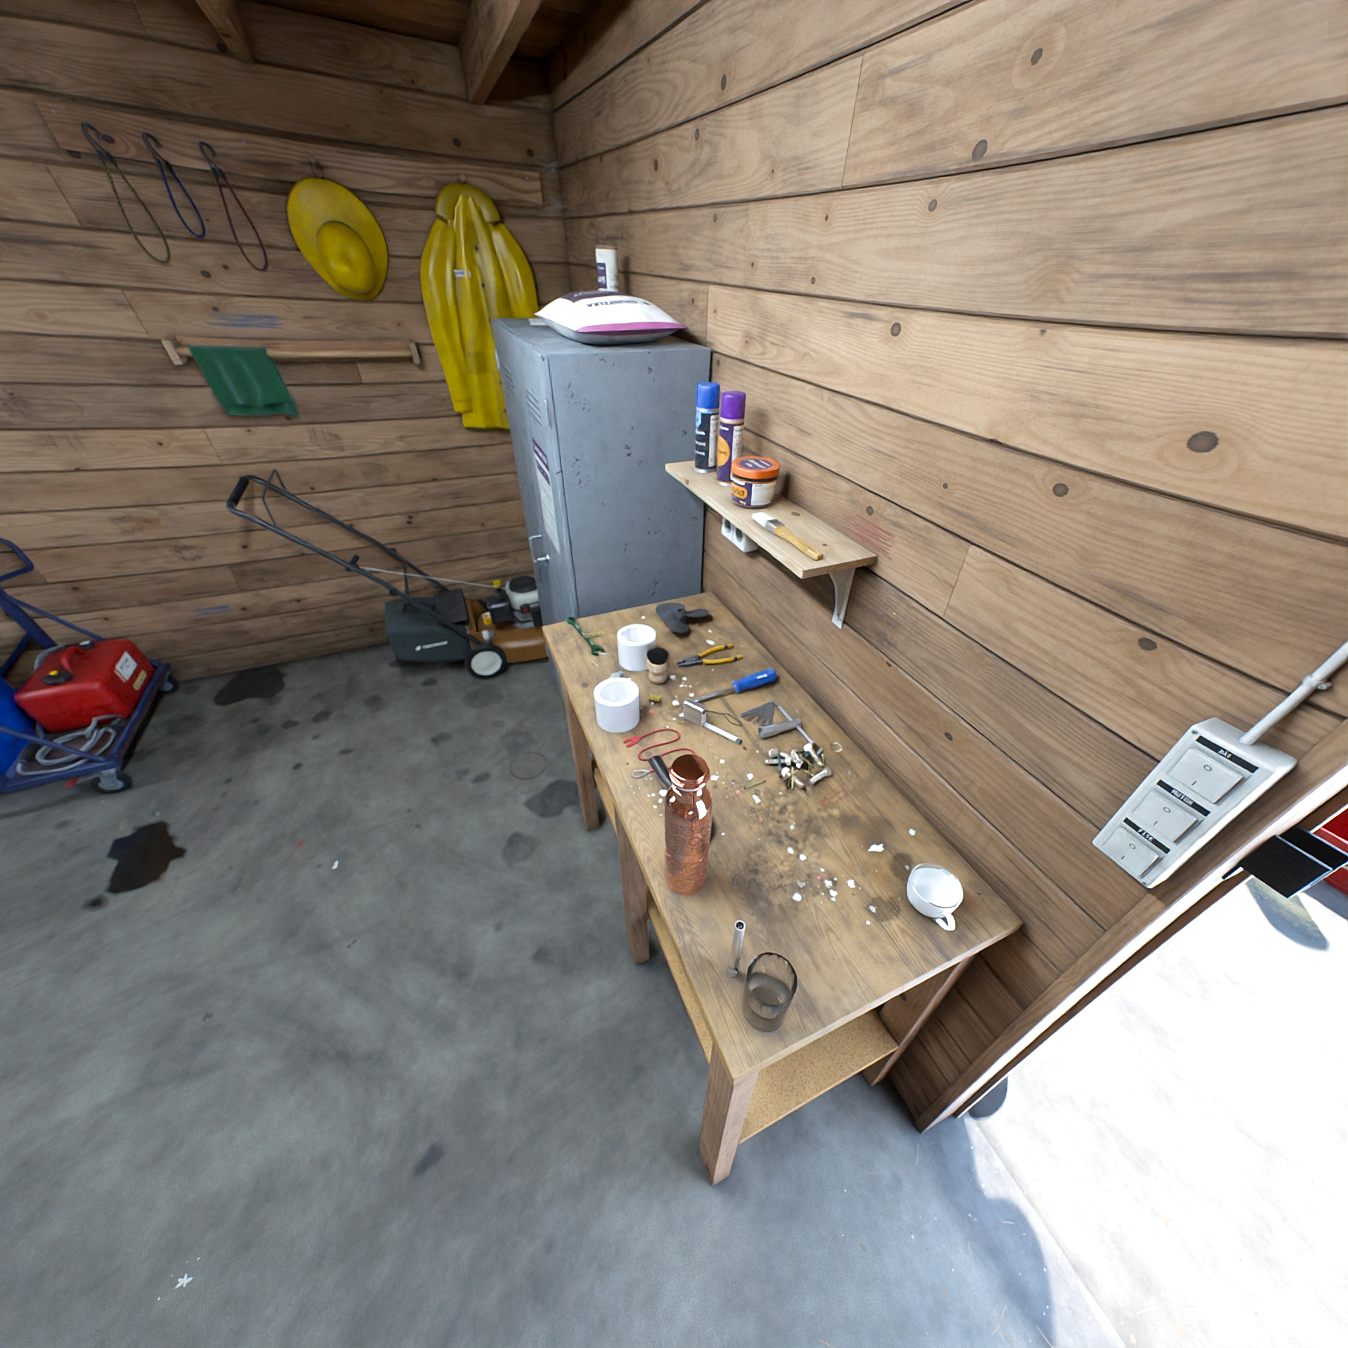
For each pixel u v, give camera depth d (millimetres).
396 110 1939
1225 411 550
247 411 2160
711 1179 1271
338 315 2157
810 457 1142
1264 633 560
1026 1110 1438
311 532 2542
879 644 1085
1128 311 599
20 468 2087
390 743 2400
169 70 1744
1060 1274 1233
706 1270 1207
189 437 2196
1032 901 895
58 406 2032
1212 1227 1307
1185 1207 1327
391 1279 1197
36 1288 1210
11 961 1694
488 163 2090
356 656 2896
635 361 1335
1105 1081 1497
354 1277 1201
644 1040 1526
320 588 2698
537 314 1554
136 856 1953
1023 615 784
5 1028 1562
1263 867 658
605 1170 1319
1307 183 484
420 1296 1180
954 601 890
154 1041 1526
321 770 2270
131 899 1833
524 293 2268
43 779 2039
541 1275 1198
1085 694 731
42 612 2283
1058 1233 1278
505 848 1997
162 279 1950
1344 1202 1360
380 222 2063
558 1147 1349
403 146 1986
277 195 1939
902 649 1028
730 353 1332
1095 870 782
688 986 1357
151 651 2574
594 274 2077
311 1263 1217
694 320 1455
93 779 2109
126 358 2022
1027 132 654
